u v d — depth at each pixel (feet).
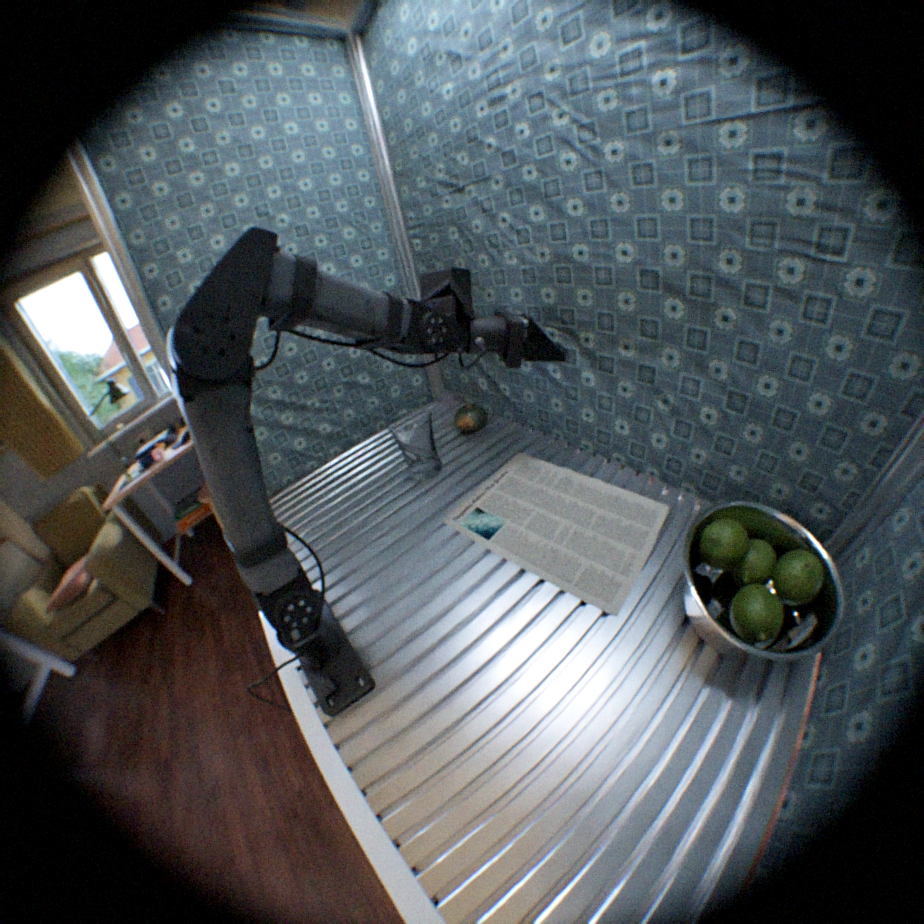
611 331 1.320
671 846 0.380
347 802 0.615
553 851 0.450
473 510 1.649
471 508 1.663
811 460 0.795
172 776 1.844
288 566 0.849
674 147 0.610
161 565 5.223
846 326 0.515
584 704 0.803
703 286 0.867
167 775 1.839
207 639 3.619
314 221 1.560
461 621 1.163
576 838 0.466
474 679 0.989
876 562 0.516
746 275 0.712
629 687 0.805
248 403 0.673
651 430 1.432
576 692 0.873
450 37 0.726
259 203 1.271
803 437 0.796
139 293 0.991
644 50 0.437
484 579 1.339
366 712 0.885
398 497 1.881
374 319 0.953
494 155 1.111
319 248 1.678
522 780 0.662
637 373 1.334
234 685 3.002
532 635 1.057
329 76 1.034
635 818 0.469
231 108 0.849
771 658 0.530
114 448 4.225
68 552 3.243
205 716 2.571
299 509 1.928
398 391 2.587
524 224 1.292
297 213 1.460
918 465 0.419
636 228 0.926
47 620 2.380
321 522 1.796
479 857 0.464
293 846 1.487
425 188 1.556
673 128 0.566
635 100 0.573
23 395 2.492
